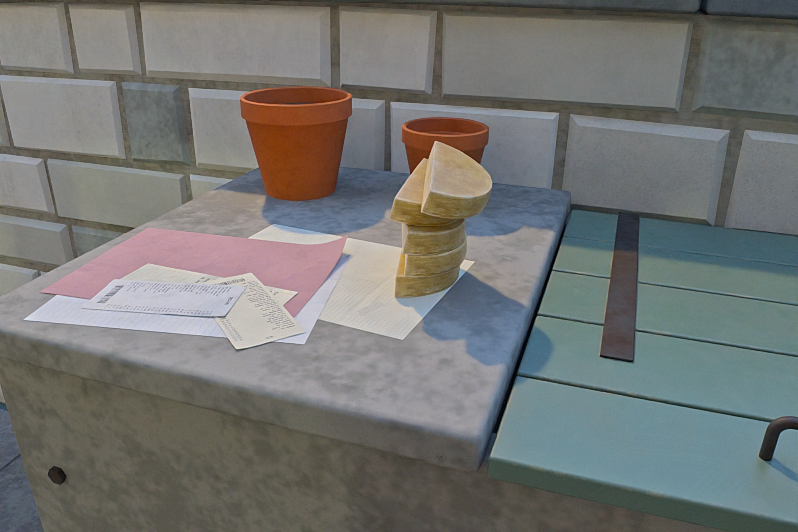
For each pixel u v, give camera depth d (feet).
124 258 2.650
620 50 3.249
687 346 2.181
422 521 1.925
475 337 2.119
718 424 1.798
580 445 1.716
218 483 2.159
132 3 4.079
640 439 1.739
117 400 2.165
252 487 2.111
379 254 2.727
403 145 3.817
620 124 3.405
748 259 2.873
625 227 3.180
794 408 1.866
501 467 1.672
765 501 1.529
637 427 1.786
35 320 2.176
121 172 4.577
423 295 2.378
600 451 1.694
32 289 2.392
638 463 1.652
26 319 2.181
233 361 1.970
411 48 3.590
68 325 2.153
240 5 3.848
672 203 3.450
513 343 2.098
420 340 2.098
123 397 2.149
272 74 3.919
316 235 2.914
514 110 3.570
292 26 3.759
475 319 2.229
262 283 2.450
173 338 2.088
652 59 3.217
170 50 4.077
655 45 3.188
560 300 2.481
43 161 4.823
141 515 2.373
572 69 3.357
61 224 5.006
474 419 1.729
